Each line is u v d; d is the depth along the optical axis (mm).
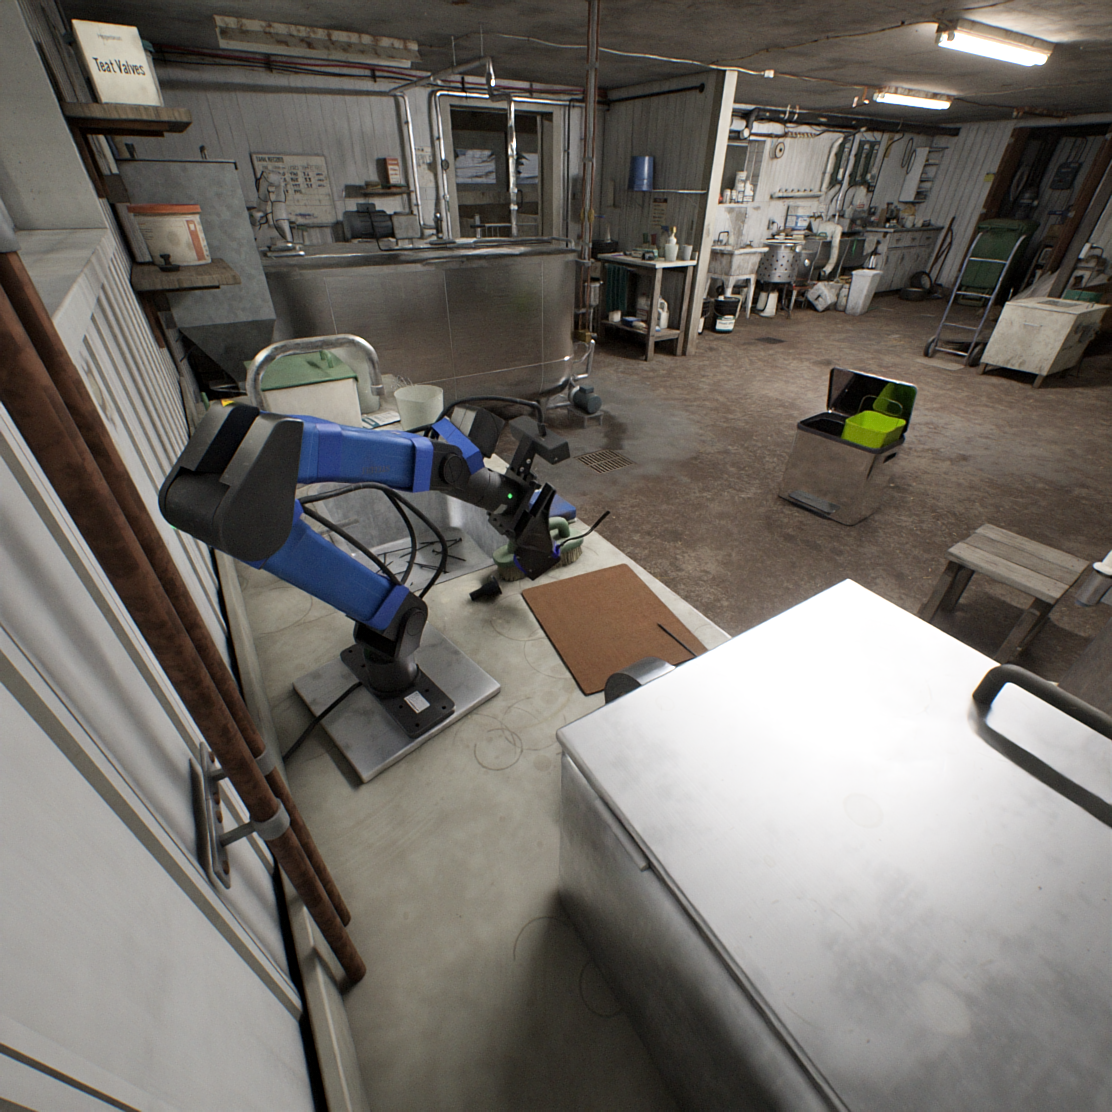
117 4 2914
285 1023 362
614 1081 426
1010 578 1822
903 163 8251
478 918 520
